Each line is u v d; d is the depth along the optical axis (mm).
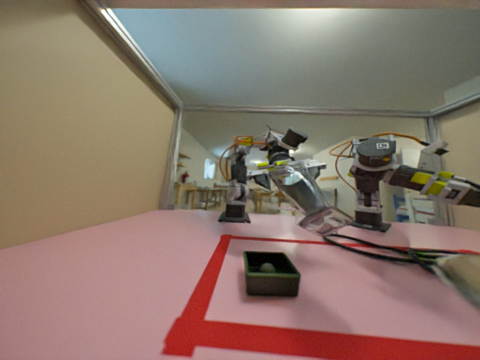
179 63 1576
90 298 180
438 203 776
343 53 1366
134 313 163
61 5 347
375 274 266
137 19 1168
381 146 307
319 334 150
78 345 129
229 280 228
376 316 175
